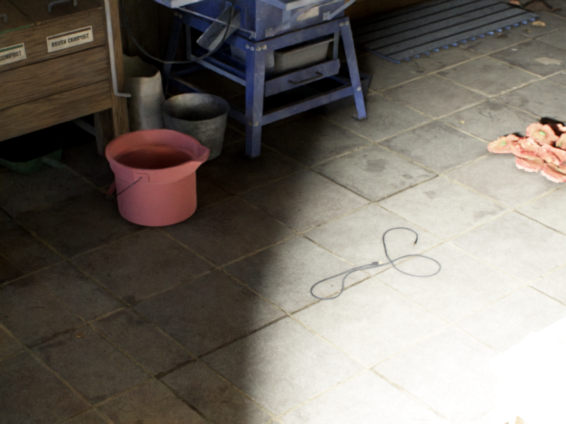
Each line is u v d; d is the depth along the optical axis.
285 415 3.004
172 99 4.228
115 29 3.901
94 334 3.295
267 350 3.244
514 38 5.355
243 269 3.605
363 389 3.102
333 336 3.308
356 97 4.475
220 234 3.785
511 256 3.700
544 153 4.201
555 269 3.639
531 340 2.020
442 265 3.647
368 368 3.183
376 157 4.283
